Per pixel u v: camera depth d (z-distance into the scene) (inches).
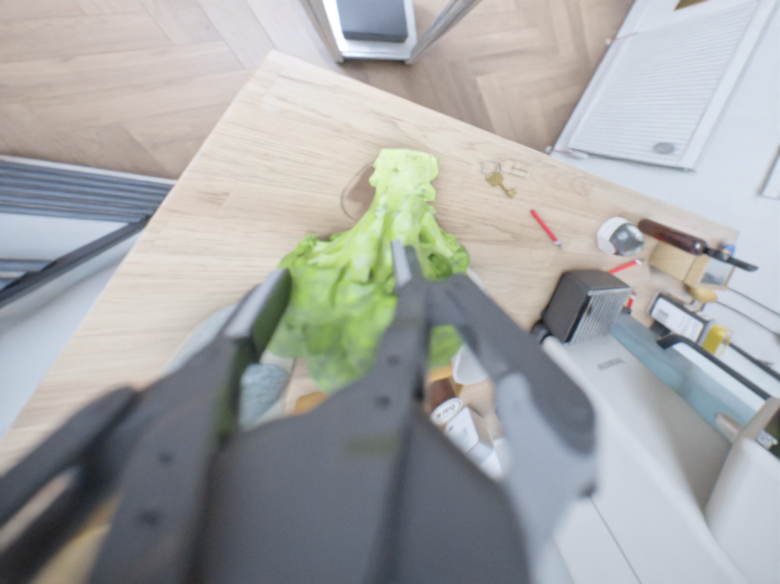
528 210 12.26
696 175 36.56
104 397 2.24
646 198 17.58
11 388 10.83
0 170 19.77
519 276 12.90
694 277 17.11
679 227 21.27
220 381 2.37
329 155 7.69
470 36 46.52
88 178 22.96
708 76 39.01
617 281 14.89
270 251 7.45
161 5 28.38
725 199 32.70
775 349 24.29
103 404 2.18
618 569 7.91
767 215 29.09
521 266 12.82
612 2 62.31
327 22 20.58
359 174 8.21
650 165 42.47
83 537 3.35
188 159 31.90
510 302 12.97
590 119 54.07
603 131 49.68
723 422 8.90
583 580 8.39
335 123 7.59
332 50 30.62
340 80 7.43
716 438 10.00
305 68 6.98
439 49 44.26
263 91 6.65
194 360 2.56
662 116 41.61
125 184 23.22
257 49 32.94
